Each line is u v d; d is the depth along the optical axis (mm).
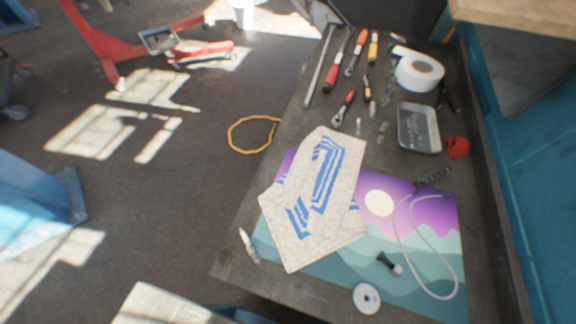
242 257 463
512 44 462
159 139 1693
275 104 1956
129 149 1631
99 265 1200
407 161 616
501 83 528
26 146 1612
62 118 1775
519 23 334
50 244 1250
